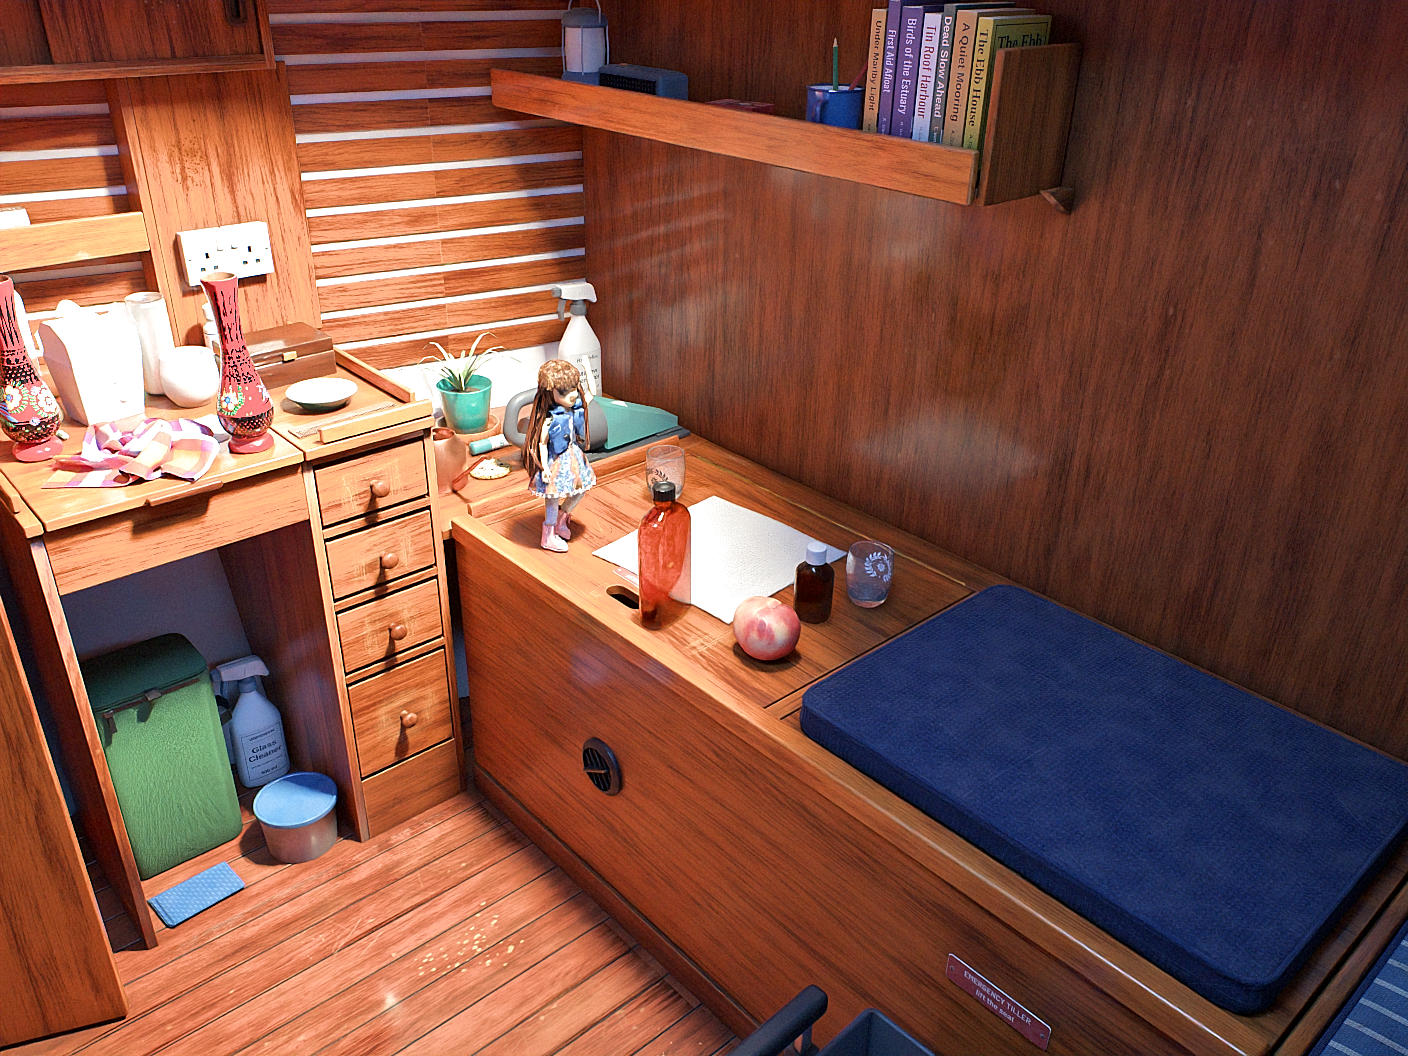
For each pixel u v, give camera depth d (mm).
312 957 1777
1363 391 1306
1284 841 1191
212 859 1958
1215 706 1398
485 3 2046
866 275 1807
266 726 2082
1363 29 1198
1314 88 1250
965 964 1243
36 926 1547
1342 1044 990
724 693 1452
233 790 1972
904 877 1278
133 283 1954
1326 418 1345
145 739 1815
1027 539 1726
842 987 1436
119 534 1513
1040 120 1421
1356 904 1182
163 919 1832
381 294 2174
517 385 2395
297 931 1822
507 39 2092
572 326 2268
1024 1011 1194
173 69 1715
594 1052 1636
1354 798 1255
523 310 2333
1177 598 1565
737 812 1496
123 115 1785
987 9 1409
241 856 1968
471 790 2127
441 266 2215
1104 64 1417
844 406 1929
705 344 2153
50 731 1887
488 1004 1706
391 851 1983
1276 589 1455
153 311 1751
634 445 2173
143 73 1690
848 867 1351
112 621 2068
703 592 1705
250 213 1969
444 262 2209
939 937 1264
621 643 1576
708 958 1672
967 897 1210
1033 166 1448
